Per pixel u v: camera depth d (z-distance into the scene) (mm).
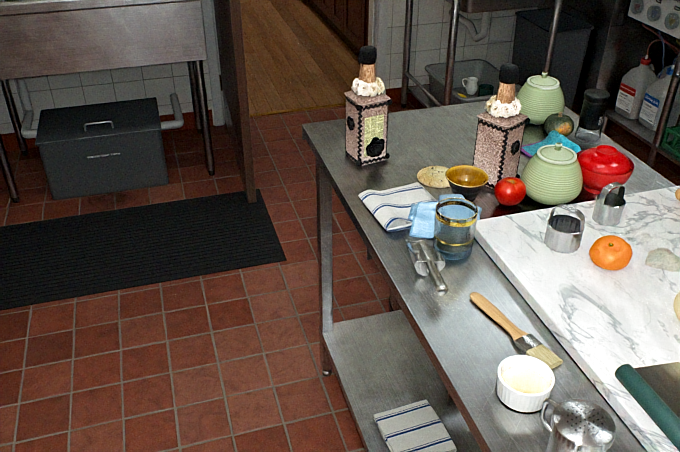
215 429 2058
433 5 3814
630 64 3558
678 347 1035
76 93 3516
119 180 3194
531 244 1262
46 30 2753
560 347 1072
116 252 2811
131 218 3022
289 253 2810
